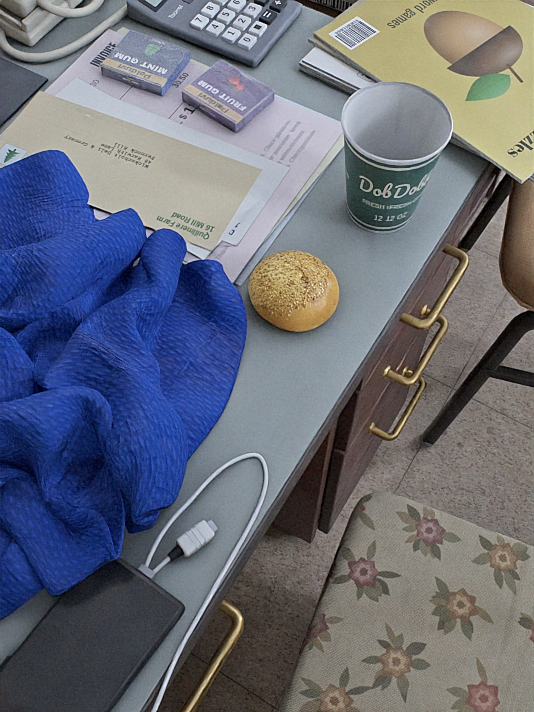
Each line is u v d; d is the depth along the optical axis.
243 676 1.240
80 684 0.552
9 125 0.819
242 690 1.230
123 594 0.581
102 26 0.880
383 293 0.725
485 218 1.533
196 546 0.599
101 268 0.673
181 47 0.877
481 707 0.774
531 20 0.877
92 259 0.657
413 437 1.436
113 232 0.670
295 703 0.778
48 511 0.593
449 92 0.818
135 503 0.576
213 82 0.828
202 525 0.606
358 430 1.012
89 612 0.575
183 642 0.575
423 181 0.700
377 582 0.832
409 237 0.755
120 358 0.616
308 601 1.296
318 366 0.688
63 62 0.864
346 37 0.857
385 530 0.860
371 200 0.714
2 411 0.568
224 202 0.762
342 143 0.809
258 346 0.697
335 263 0.740
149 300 0.654
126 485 0.585
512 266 1.074
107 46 0.871
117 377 0.614
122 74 0.834
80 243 0.653
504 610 0.818
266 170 0.787
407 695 0.778
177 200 0.762
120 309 0.650
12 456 0.599
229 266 0.730
